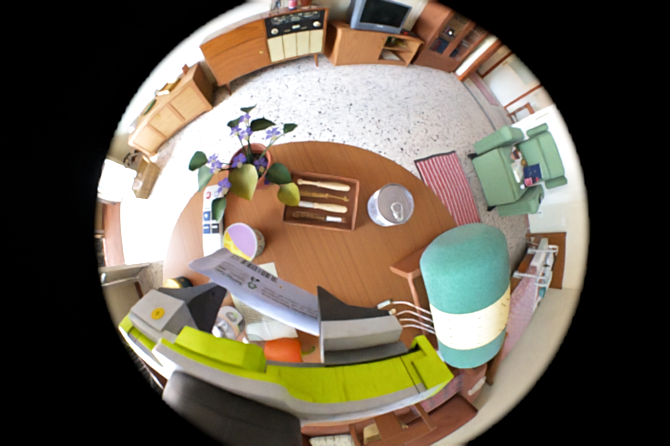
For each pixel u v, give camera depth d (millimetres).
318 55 1127
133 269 606
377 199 290
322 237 333
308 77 1102
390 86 1212
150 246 836
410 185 364
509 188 896
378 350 64
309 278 327
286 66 1075
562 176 455
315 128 1095
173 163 902
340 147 344
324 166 338
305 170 333
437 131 1254
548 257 903
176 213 912
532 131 608
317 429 585
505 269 157
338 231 338
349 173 345
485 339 161
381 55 1148
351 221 337
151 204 847
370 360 59
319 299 101
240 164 196
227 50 468
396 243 354
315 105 1101
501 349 633
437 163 1220
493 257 156
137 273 717
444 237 255
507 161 848
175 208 910
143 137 516
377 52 995
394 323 71
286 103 1069
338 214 335
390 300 337
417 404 467
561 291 654
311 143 336
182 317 52
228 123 204
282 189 231
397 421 406
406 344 352
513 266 1400
